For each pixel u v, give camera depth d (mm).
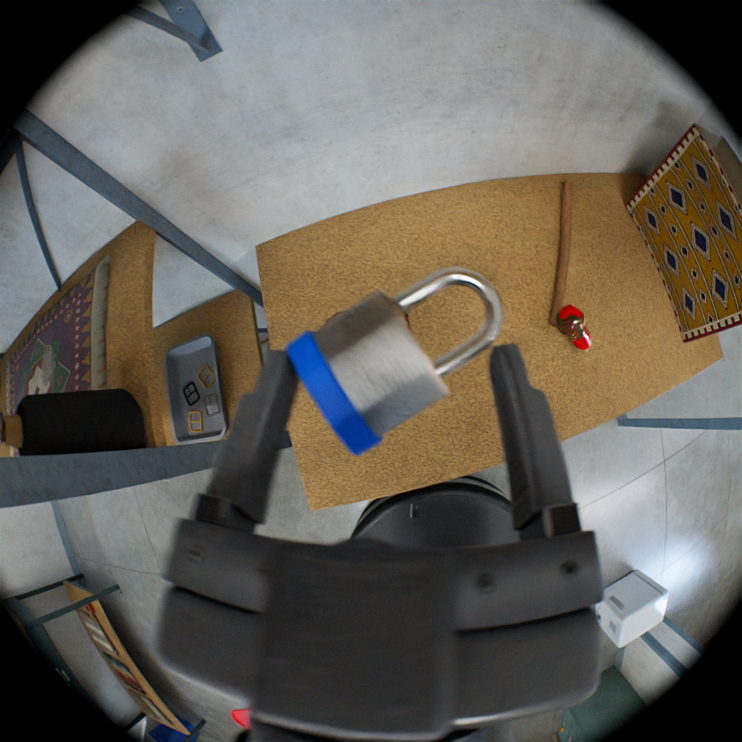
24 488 106
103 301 311
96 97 127
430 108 301
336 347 125
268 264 505
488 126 340
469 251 461
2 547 628
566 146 378
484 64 225
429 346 452
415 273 468
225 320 637
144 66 129
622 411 395
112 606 1132
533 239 449
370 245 484
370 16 156
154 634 1072
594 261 429
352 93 261
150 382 293
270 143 308
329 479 448
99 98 130
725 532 705
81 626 913
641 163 394
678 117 219
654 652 465
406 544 761
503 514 736
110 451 208
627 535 861
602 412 401
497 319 126
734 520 697
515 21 151
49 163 154
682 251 318
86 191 232
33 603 641
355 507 1038
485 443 424
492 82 255
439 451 432
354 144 349
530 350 430
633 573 796
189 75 168
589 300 424
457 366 130
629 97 225
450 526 752
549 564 54
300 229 506
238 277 590
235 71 187
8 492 90
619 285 418
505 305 443
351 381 124
